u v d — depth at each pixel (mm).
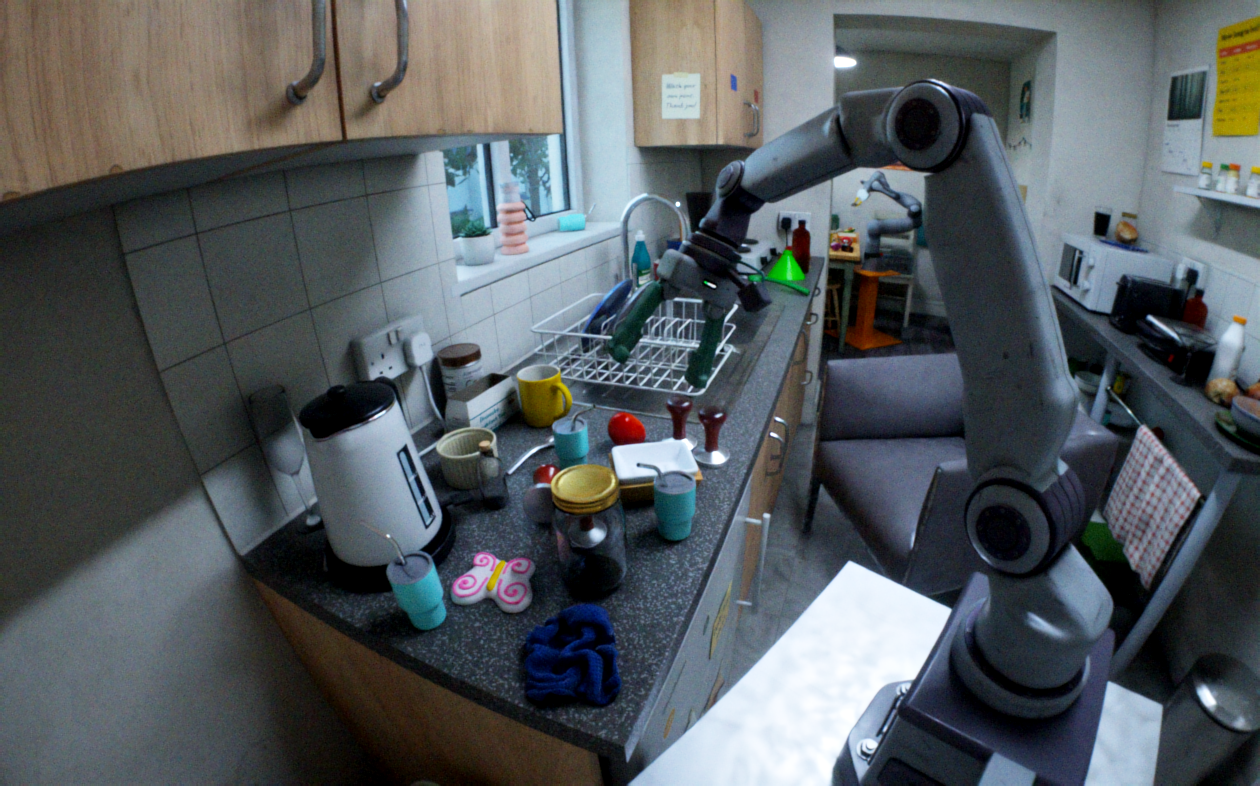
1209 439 797
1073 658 290
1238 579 926
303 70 349
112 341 445
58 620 383
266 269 626
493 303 1137
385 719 675
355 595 579
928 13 1731
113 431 457
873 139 363
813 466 1871
